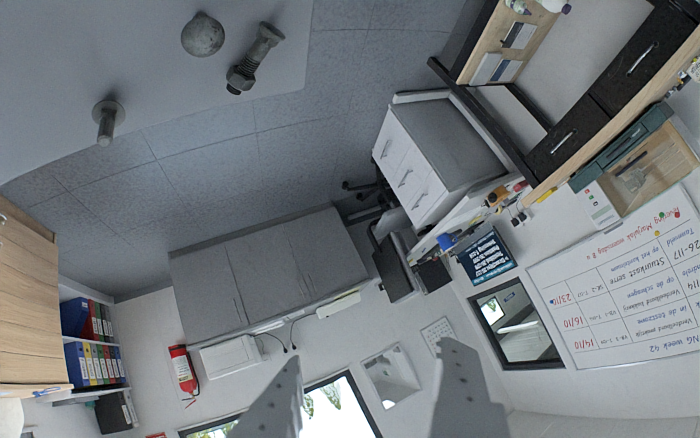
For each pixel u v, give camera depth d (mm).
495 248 1782
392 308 2455
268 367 2007
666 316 835
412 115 1502
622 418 1045
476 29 992
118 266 1617
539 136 1403
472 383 72
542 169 939
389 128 1557
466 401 64
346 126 1538
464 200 1149
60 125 166
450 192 1268
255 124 1227
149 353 1822
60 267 1266
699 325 657
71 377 1110
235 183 1526
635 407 967
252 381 1922
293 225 2074
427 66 1361
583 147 716
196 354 1926
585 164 892
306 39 232
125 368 1667
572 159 766
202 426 1653
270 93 269
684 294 745
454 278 2584
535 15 936
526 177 1022
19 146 149
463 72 1143
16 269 671
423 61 1316
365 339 2271
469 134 1526
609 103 623
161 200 1327
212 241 1915
